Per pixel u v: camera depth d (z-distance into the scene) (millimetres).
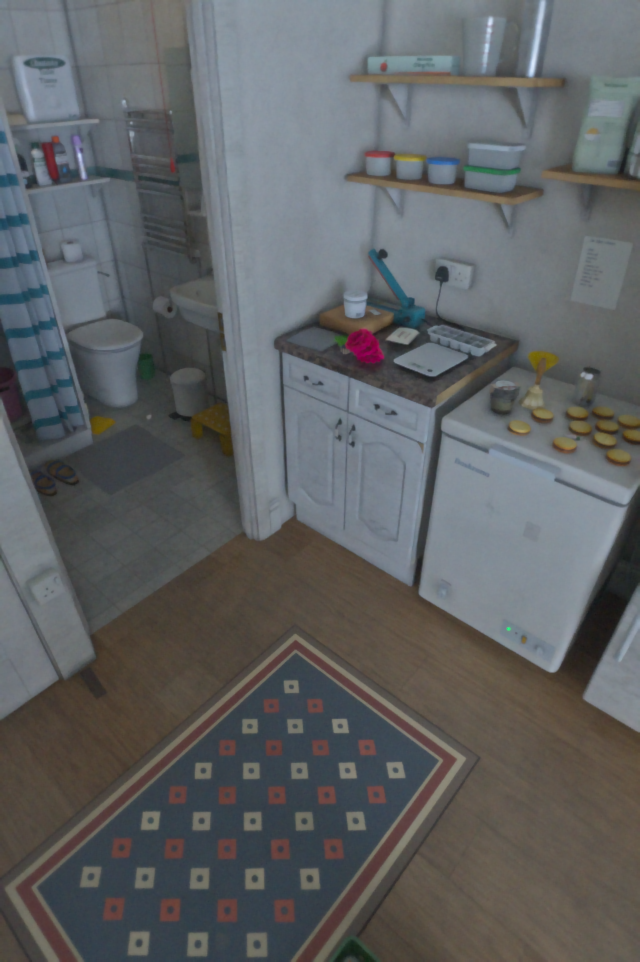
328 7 1673
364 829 1570
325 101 1816
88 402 3575
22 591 1677
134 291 3689
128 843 1538
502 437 1647
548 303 1937
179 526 2618
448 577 2066
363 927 1383
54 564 1727
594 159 1520
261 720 1838
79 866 1490
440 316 2249
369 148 2061
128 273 3638
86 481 2900
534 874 1478
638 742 1771
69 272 3284
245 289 1867
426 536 2203
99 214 3471
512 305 2028
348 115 1916
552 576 1743
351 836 1555
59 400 2885
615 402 1817
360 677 1968
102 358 3211
